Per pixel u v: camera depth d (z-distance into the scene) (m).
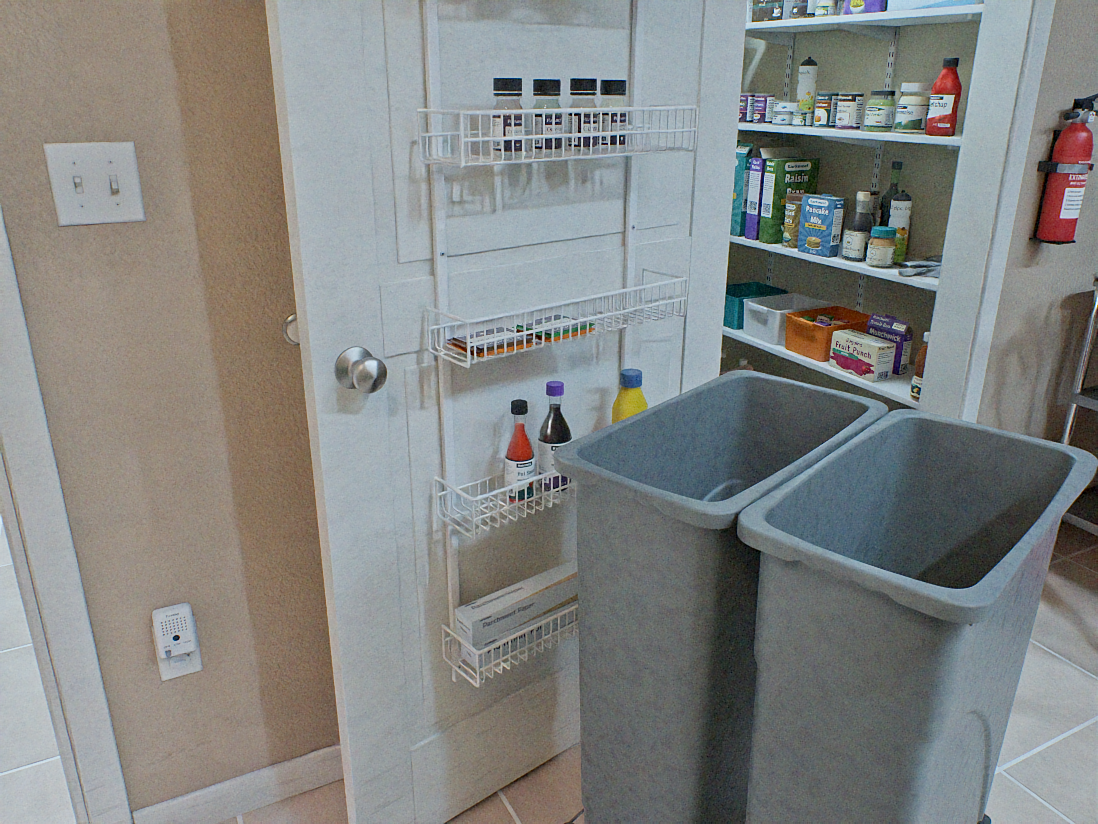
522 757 1.762
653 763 1.223
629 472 1.304
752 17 2.993
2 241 1.213
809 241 2.908
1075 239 2.394
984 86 2.168
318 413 1.249
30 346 1.273
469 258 1.353
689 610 1.098
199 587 1.522
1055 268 2.393
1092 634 2.264
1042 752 1.864
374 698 1.465
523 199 1.384
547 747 1.806
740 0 1.572
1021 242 2.288
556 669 1.766
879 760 0.966
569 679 1.791
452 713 1.600
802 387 1.429
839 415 1.393
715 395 1.441
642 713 1.206
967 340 2.327
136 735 1.554
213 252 1.361
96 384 1.341
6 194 1.210
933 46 2.711
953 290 2.341
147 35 1.230
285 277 1.425
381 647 1.444
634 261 1.563
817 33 3.113
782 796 1.077
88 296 1.298
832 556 0.914
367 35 1.151
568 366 1.549
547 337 1.346
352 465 1.310
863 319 3.107
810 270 3.331
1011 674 1.153
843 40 3.016
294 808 1.712
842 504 1.212
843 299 3.207
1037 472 1.213
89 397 1.342
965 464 1.281
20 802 1.723
